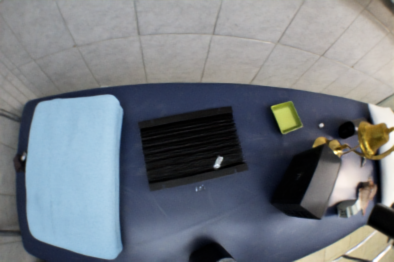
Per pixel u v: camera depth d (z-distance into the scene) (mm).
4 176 421
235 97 557
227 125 518
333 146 478
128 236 428
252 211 482
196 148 495
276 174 514
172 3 367
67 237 327
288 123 551
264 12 393
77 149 385
